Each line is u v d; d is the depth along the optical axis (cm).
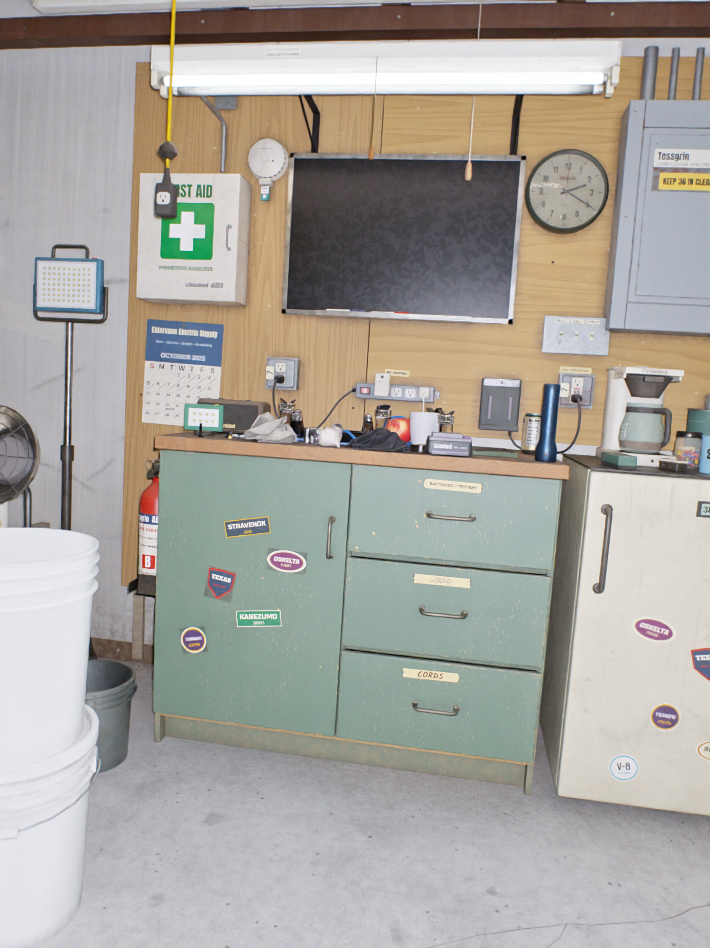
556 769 187.3
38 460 188.4
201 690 198.1
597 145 215.7
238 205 223.0
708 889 153.8
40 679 120.7
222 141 232.0
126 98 243.2
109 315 251.2
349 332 233.8
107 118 244.8
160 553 195.8
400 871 154.5
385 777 193.1
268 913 139.3
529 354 225.4
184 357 243.7
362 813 175.6
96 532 261.4
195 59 186.9
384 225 227.1
